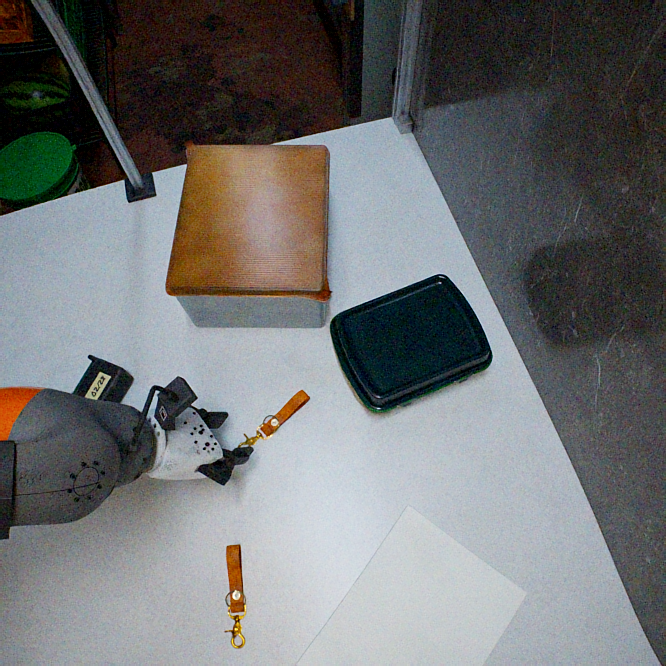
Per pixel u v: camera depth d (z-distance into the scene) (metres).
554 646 0.692
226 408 0.840
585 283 0.639
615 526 0.713
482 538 0.756
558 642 0.694
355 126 1.100
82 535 0.757
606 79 0.493
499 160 0.764
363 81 1.778
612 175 0.532
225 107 2.123
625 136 0.493
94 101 0.813
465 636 0.690
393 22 1.591
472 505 0.776
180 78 2.206
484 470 0.798
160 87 2.184
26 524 0.425
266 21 2.373
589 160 0.562
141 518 0.769
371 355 0.808
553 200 0.657
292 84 2.179
